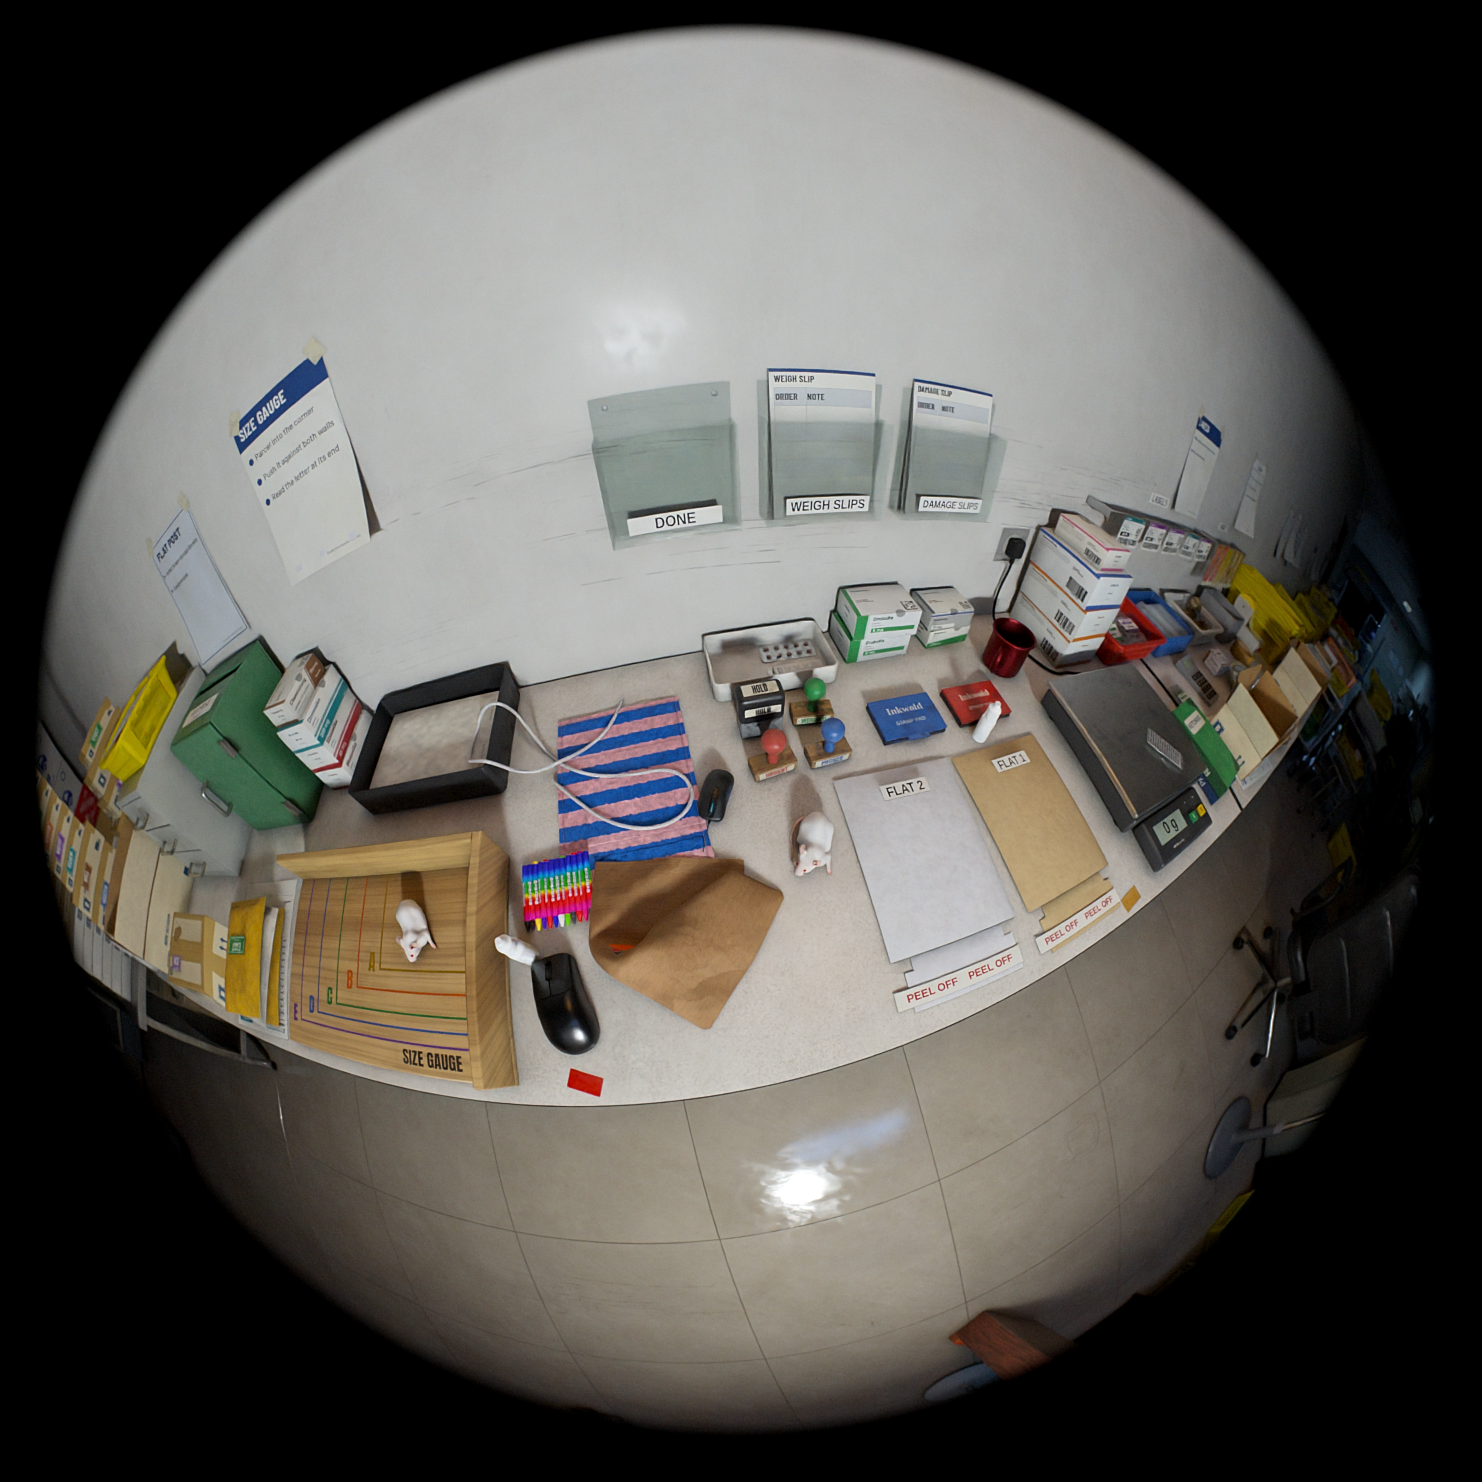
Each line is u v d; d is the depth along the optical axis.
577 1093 0.338
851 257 0.292
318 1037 0.300
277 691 0.440
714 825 0.547
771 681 0.587
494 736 0.571
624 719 0.657
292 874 0.469
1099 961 0.946
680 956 0.414
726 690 0.656
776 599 0.706
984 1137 0.687
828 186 0.203
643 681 0.712
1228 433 0.398
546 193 0.165
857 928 0.455
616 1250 0.518
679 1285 0.443
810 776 0.587
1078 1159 0.534
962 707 0.636
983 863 0.475
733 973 0.424
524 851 0.525
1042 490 0.592
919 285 0.319
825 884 0.492
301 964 0.364
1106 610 0.600
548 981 0.393
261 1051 0.614
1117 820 0.481
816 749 0.588
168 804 0.272
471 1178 0.603
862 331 0.378
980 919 0.431
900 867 0.482
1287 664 0.569
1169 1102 0.519
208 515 0.239
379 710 0.619
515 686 0.685
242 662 0.387
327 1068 0.703
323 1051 0.297
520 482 0.459
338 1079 0.692
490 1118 0.754
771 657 0.730
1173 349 0.286
